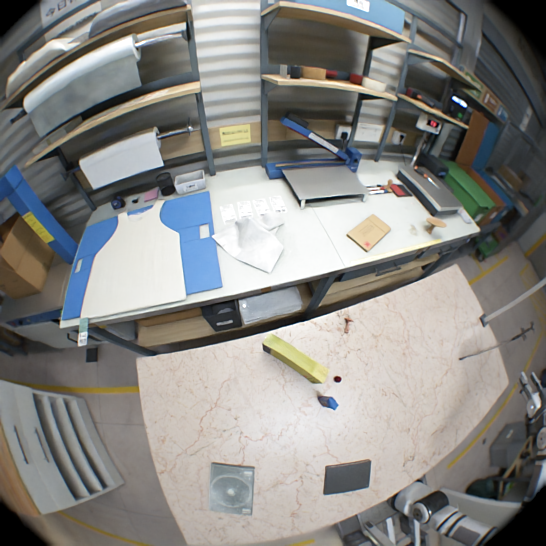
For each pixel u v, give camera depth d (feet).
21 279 1.884
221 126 2.680
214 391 1.899
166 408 1.760
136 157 2.224
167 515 2.056
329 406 1.542
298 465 1.465
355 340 2.185
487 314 4.577
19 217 1.743
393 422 1.628
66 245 2.379
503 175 4.111
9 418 0.895
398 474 1.245
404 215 2.889
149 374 1.948
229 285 2.215
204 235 2.601
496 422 2.491
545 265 4.644
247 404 1.836
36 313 2.137
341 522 1.690
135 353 4.279
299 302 4.079
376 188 3.161
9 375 3.002
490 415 2.723
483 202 2.913
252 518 1.086
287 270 2.317
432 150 3.623
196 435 1.627
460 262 5.777
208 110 2.600
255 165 3.757
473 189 3.165
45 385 3.318
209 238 2.529
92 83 1.478
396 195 3.143
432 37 1.291
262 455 1.536
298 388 1.924
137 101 1.539
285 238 2.568
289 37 1.743
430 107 2.191
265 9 1.179
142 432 3.253
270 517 1.096
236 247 2.480
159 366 2.009
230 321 3.721
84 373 3.808
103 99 1.771
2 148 1.146
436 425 1.496
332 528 1.947
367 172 3.540
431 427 1.498
